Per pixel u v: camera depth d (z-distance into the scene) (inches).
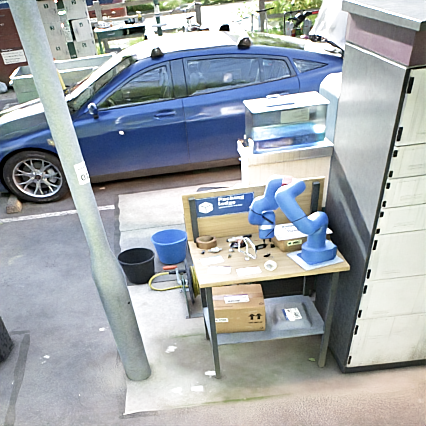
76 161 80.12
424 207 80.73
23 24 65.07
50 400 122.04
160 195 210.68
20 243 190.44
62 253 180.34
